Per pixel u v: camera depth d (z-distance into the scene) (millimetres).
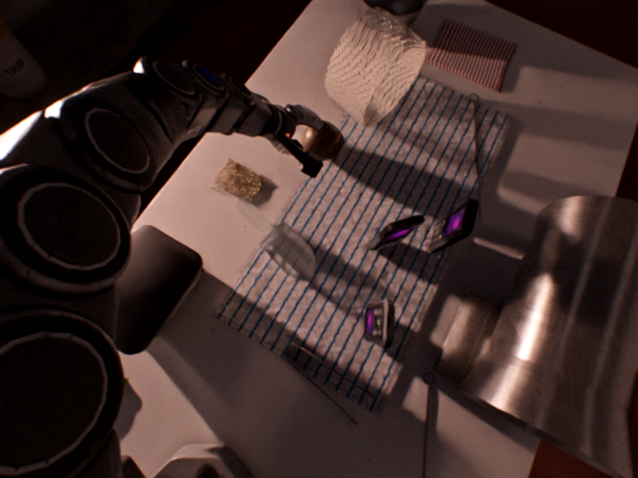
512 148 611
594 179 600
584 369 329
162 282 437
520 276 440
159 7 1570
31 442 72
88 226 105
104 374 95
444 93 635
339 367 482
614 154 618
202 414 459
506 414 461
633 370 332
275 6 1869
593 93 658
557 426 305
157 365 475
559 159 609
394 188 571
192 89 223
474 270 539
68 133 117
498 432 470
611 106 651
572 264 383
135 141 144
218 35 1789
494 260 545
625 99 657
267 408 465
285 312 501
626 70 680
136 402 460
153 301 430
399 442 461
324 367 481
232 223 543
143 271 440
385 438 461
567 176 599
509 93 648
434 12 701
